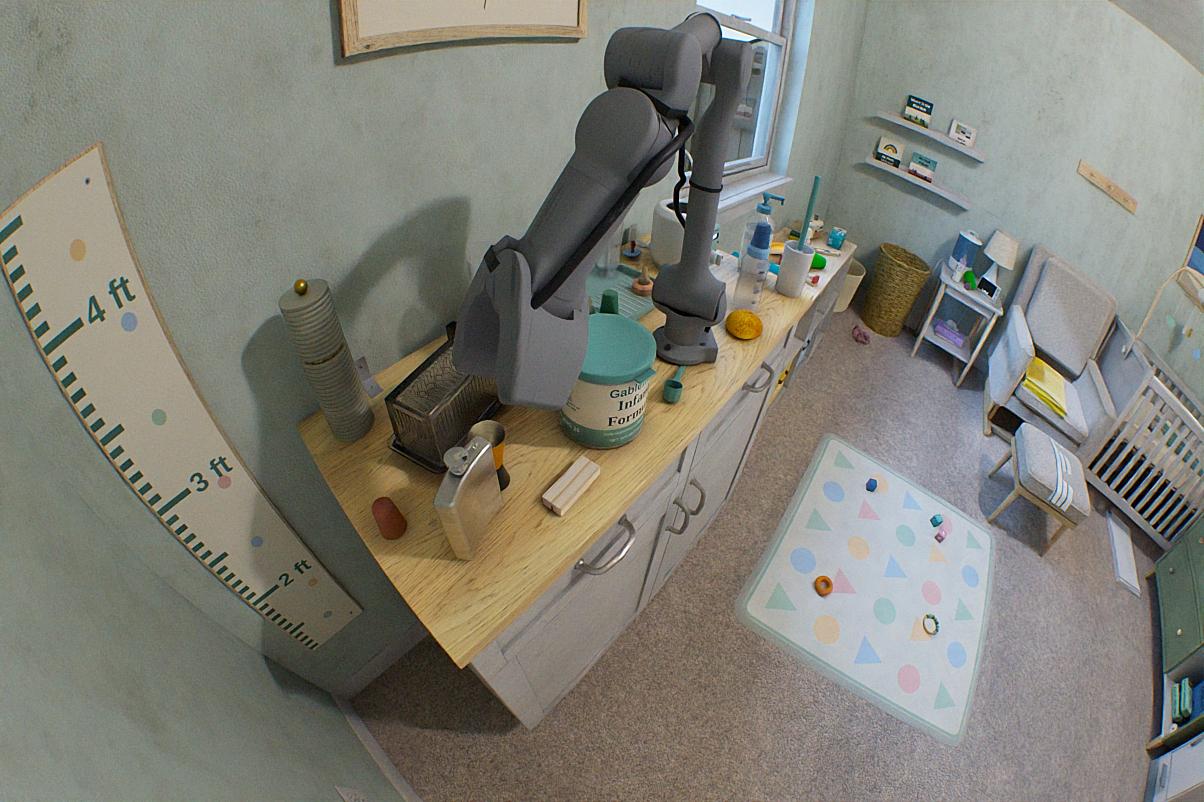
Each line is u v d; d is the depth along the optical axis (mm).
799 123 1656
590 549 599
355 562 847
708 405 669
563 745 996
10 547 120
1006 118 1524
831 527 1526
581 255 324
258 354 508
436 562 463
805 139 1804
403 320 702
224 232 394
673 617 1293
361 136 485
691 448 735
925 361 2394
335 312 488
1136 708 601
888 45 1811
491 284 350
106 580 287
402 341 720
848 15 1560
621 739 1016
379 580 937
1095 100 982
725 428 881
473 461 433
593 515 523
